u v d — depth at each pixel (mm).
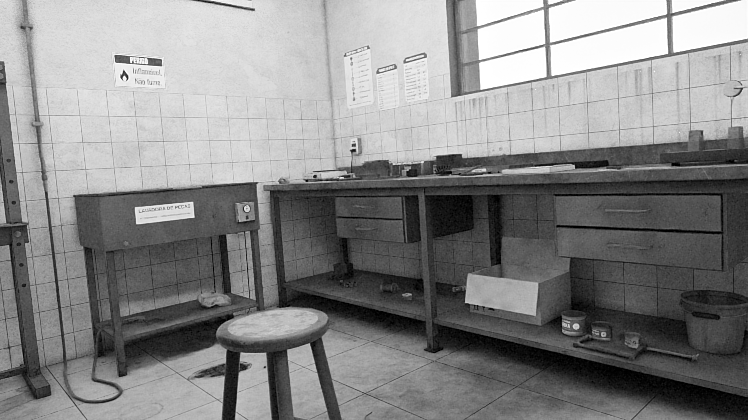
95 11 2847
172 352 2796
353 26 3713
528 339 2154
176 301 3177
